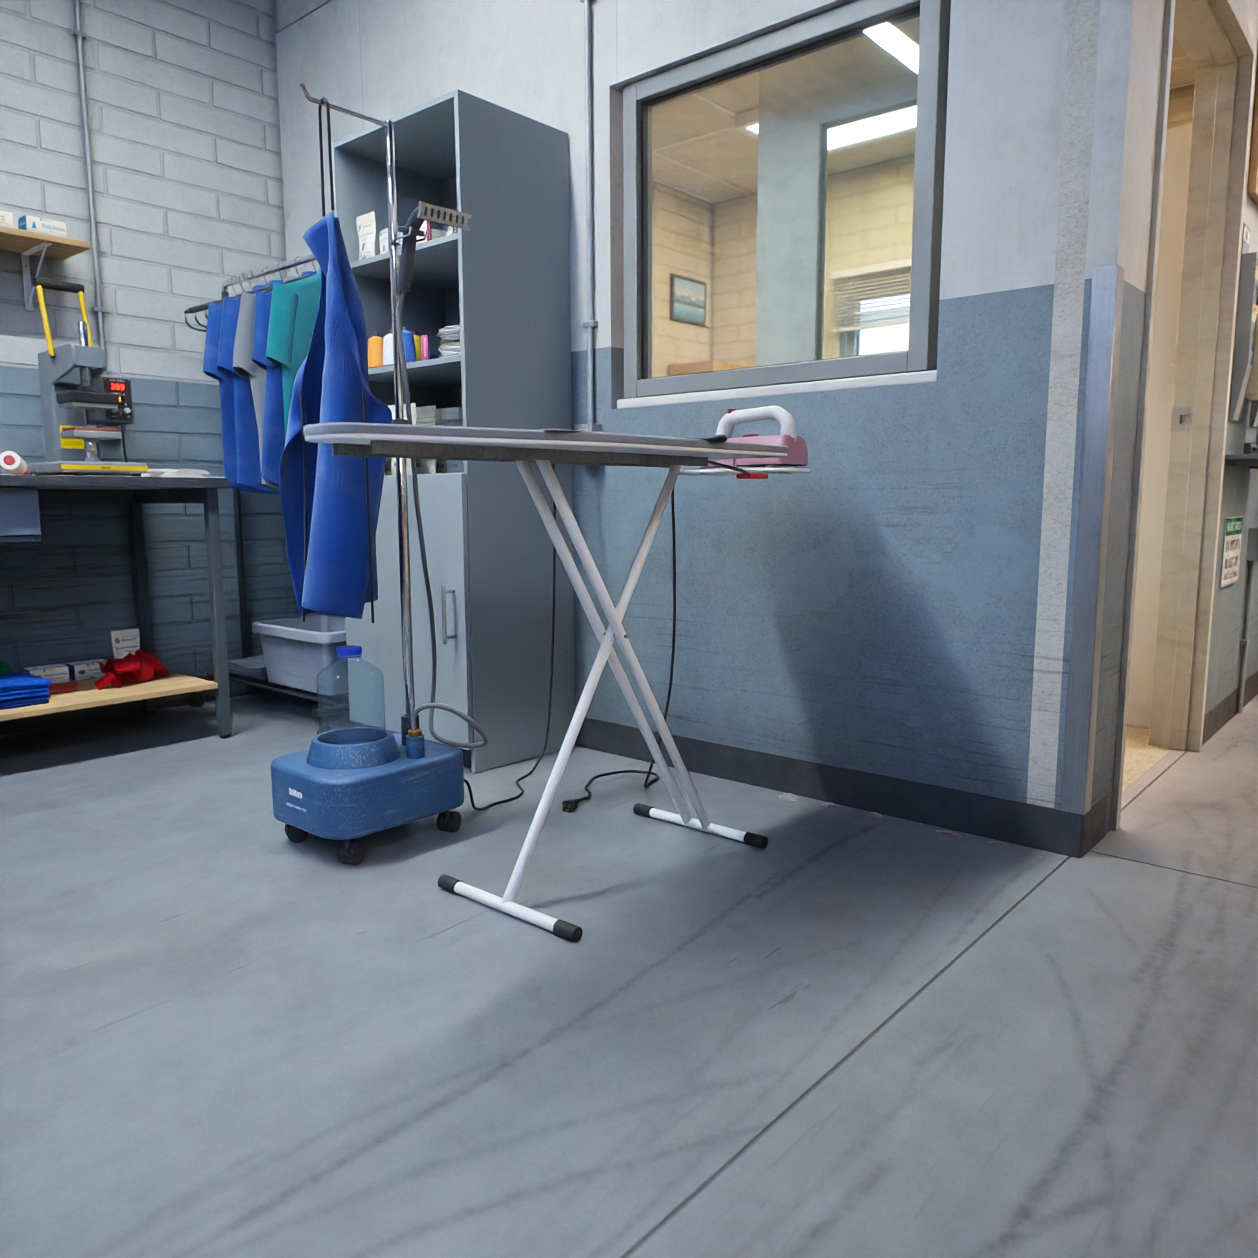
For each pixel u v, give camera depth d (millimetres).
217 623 3173
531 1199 1096
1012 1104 1264
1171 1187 1111
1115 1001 1522
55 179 3267
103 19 3337
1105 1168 1143
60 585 3385
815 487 2457
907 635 2336
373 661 3043
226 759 2969
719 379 2636
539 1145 1188
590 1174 1136
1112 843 2217
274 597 4002
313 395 2140
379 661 3022
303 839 2245
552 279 2868
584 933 1768
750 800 2544
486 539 2761
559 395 2931
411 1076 1331
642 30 2658
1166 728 3061
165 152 3530
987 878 2016
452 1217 1069
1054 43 1991
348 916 1844
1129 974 1608
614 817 2413
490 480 2753
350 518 2093
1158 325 3164
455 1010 1503
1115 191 1946
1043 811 2165
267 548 3960
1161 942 1723
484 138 2634
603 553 2954
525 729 2942
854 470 2382
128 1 3391
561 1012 1496
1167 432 3179
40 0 3191
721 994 1548
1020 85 2042
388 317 3131
